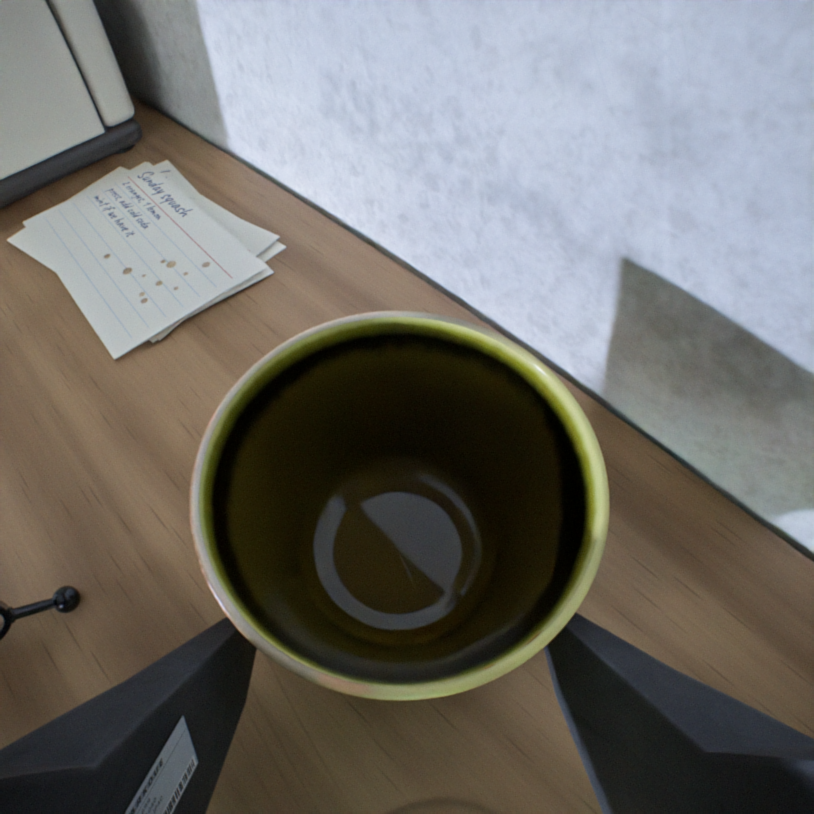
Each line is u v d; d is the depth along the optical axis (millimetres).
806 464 146
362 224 244
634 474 178
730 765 56
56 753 62
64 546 160
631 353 174
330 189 244
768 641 146
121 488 173
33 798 51
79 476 175
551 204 160
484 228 189
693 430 172
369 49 172
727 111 107
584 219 155
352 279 230
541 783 126
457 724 135
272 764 128
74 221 249
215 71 251
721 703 70
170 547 162
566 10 119
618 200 142
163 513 168
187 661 87
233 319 216
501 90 147
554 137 144
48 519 165
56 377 199
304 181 256
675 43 107
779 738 62
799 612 150
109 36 315
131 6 270
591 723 89
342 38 177
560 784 126
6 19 213
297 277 230
